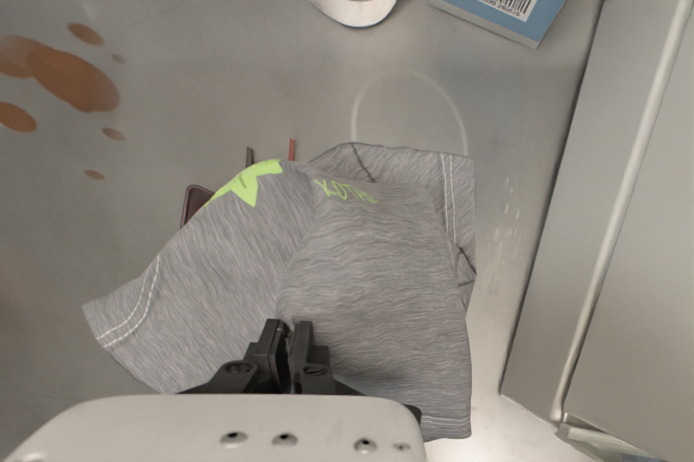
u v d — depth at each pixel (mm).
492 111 215
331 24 181
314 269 163
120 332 183
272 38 176
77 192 174
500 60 208
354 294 171
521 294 261
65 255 180
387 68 193
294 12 175
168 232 189
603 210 175
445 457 289
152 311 179
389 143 205
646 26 163
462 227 228
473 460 298
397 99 199
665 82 150
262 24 173
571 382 181
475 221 234
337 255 161
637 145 158
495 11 188
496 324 263
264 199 168
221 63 173
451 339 218
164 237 189
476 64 205
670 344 125
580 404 170
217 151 184
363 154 199
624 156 165
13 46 152
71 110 164
